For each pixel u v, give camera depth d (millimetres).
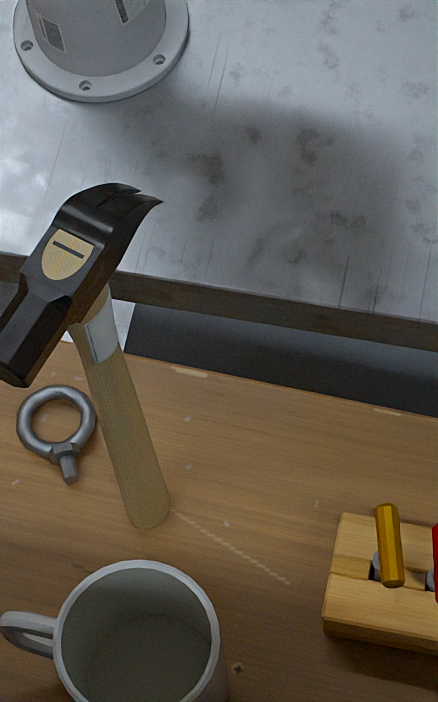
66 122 1215
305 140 1198
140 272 1165
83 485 984
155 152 1201
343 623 909
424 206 1173
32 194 1193
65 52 1195
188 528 970
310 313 1169
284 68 1222
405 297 1146
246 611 949
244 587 955
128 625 944
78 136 1210
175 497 978
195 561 962
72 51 1191
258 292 1154
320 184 1184
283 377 1660
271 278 1158
